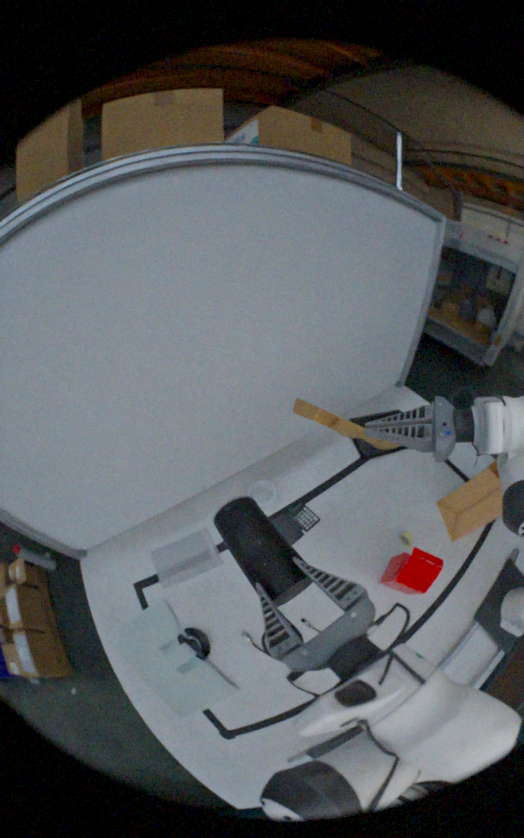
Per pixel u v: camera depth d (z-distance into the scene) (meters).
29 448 0.288
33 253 0.112
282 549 0.319
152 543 0.649
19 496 0.299
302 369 0.694
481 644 0.309
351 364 0.826
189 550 0.645
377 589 0.544
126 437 0.472
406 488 0.777
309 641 0.158
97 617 0.411
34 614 0.521
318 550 0.650
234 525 0.353
